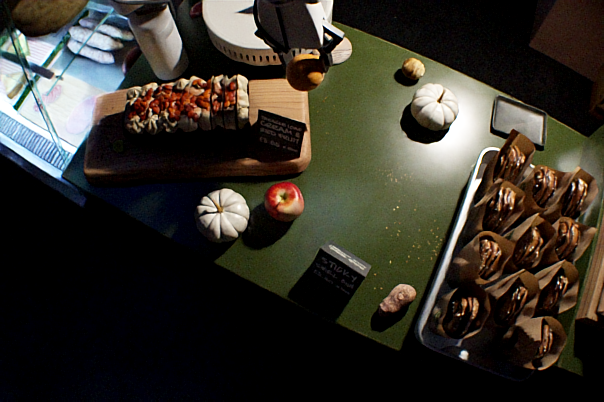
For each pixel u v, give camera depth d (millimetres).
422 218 898
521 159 776
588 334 664
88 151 916
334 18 2195
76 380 1611
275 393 1610
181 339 1681
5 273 1762
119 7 741
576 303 691
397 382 1617
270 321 1706
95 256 1794
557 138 959
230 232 836
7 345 1648
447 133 962
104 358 1648
